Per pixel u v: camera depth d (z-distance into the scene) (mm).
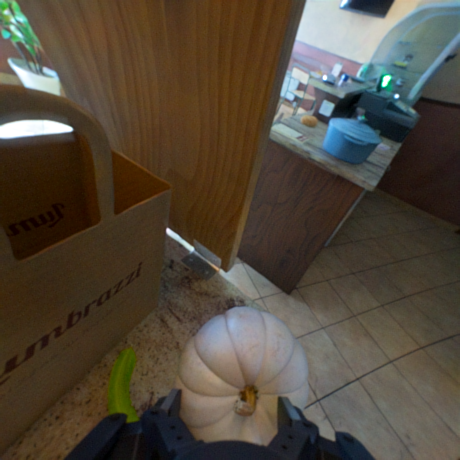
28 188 340
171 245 606
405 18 2138
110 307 340
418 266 2440
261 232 1680
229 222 457
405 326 1859
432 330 1902
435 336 1869
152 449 121
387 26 4268
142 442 137
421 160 2990
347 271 2129
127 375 392
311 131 1543
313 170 1288
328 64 4804
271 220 1592
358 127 1252
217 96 323
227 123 337
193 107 358
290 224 1525
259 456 70
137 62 377
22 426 333
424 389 1561
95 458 116
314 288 1895
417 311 2001
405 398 1487
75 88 526
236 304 534
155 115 419
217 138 362
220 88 314
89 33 410
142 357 418
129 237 293
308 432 138
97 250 259
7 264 191
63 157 354
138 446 136
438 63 2122
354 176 1213
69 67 496
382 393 1464
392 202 3324
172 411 158
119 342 426
